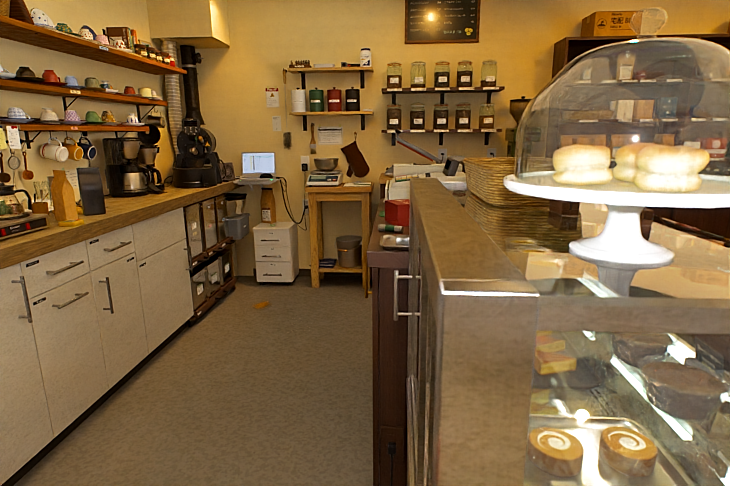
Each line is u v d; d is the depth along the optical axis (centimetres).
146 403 217.4
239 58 369.4
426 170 211.4
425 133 373.4
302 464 176.3
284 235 372.0
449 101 366.3
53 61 241.5
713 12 339.1
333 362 254.8
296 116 377.2
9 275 157.2
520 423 36.3
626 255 48.6
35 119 211.3
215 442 189.3
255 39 365.2
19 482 168.4
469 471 37.6
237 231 369.1
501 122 367.4
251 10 360.3
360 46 361.1
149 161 297.0
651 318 33.6
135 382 236.0
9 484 165.2
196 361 257.3
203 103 379.8
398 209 159.0
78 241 188.2
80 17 261.7
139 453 183.2
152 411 211.0
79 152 243.8
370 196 380.6
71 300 181.3
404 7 352.4
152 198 270.1
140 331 238.0
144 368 250.1
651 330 33.8
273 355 263.5
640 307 33.5
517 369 35.2
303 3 356.6
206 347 274.2
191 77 362.2
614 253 49.1
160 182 299.4
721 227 347.1
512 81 359.6
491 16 349.8
